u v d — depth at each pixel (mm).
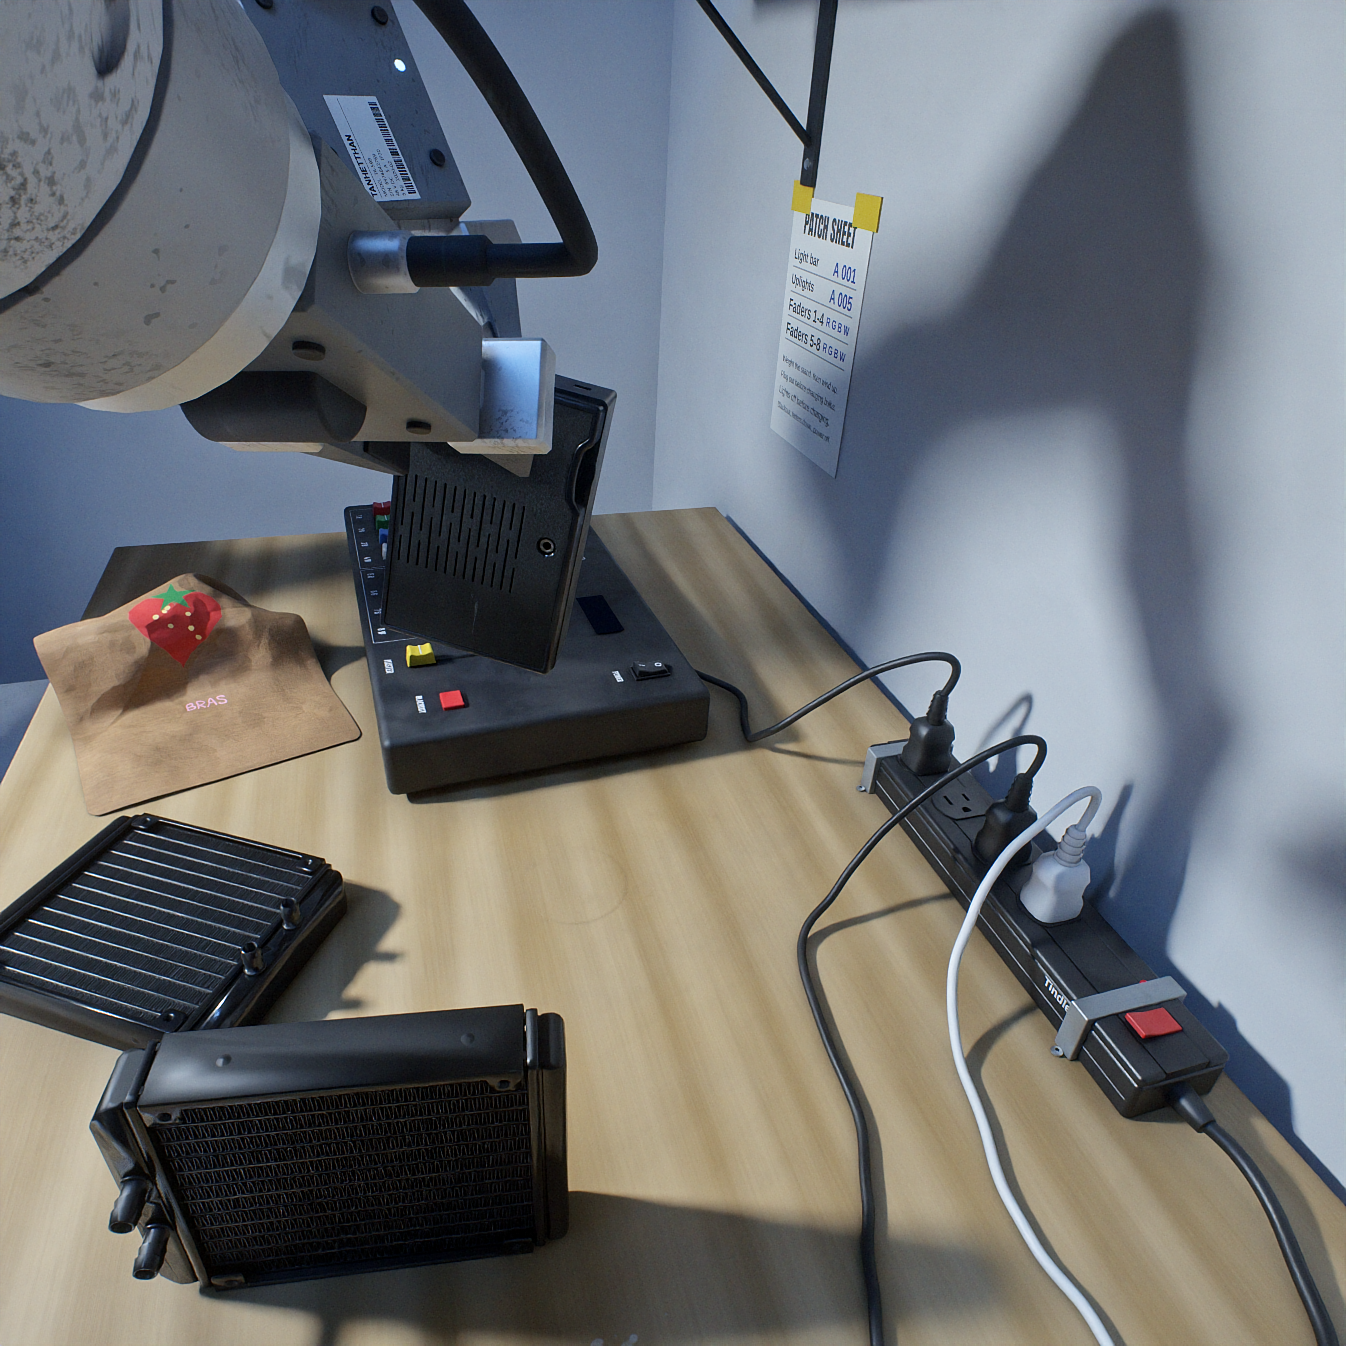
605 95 1069
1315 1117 423
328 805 579
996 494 592
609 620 699
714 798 605
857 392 747
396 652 646
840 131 726
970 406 607
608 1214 375
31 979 431
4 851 531
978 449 604
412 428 226
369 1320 338
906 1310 350
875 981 483
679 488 1227
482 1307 344
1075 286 506
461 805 586
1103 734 524
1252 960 446
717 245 1000
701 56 983
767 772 632
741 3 873
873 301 708
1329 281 373
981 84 561
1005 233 556
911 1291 356
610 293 1186
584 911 514
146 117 113
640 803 597
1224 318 421
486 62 139
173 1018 412
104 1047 427
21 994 424
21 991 423
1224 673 442
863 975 486
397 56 343
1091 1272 366
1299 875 416
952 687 564
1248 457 417
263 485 1181
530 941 494
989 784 635
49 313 120
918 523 683
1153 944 506
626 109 1083
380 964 476
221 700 660
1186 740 469
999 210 558
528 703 600
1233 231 412
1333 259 371
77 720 625
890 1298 354
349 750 628
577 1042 443
